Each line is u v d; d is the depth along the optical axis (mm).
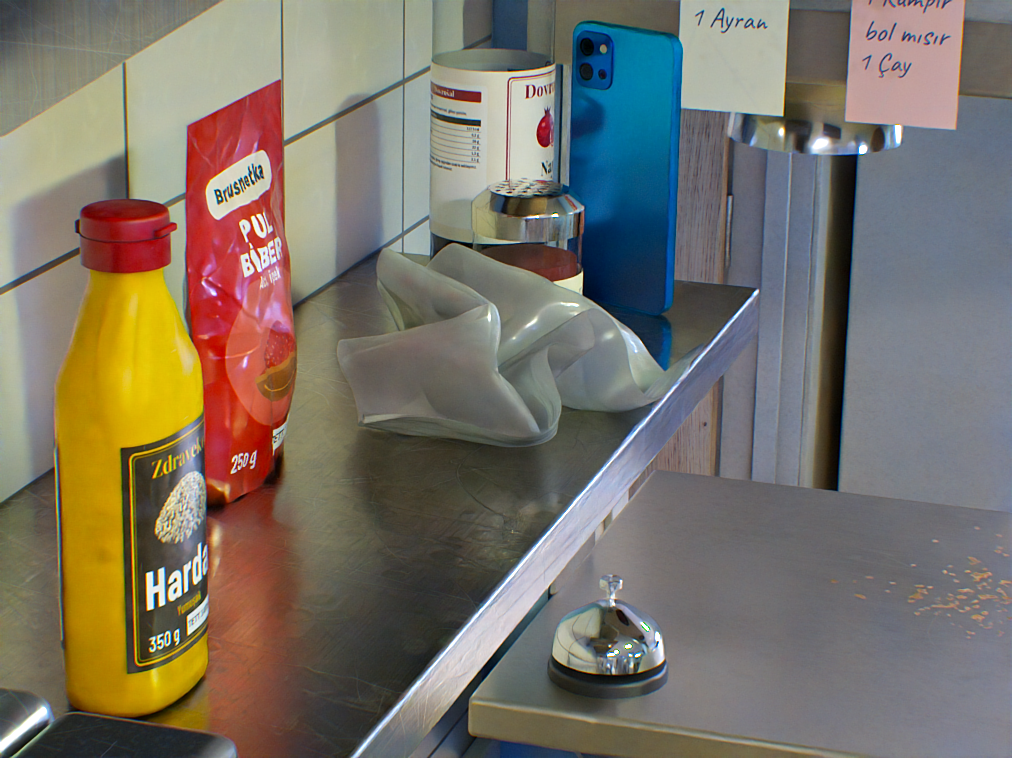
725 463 3224
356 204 1594
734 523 2093
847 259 3374
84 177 1236
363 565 1129
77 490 950
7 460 1193
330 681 1012
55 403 949
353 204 1589
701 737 1720
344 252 1583
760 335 3150
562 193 1390
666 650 1846
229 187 1185
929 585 1973
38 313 1206
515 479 1238
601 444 1290
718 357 1482
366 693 1002
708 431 3170
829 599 1943
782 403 3179
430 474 1243
